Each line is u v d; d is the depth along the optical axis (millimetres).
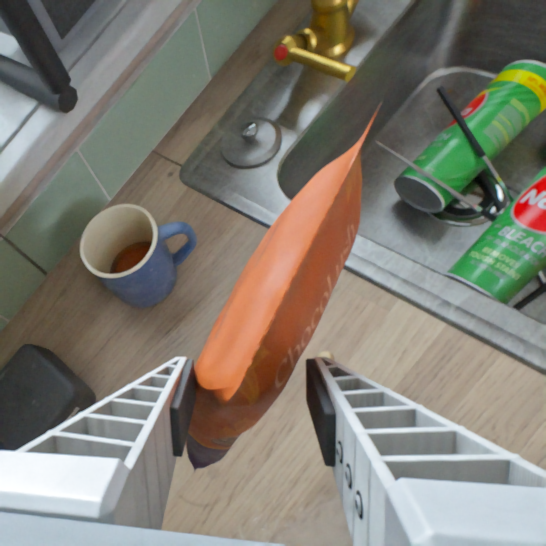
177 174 558
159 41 499
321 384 102
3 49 488
